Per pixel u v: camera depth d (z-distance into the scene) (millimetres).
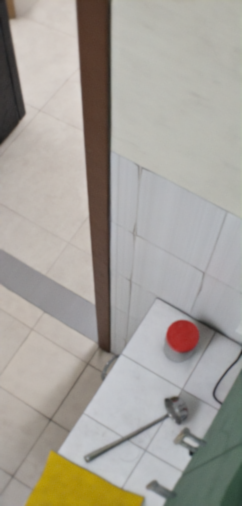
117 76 963
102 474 1454
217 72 824
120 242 1517
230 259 1262
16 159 2965
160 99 952
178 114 959
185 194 1151
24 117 3089
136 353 1603
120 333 2203
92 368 2492
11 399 2424
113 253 1603
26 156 2974
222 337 1626
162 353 1604
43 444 2341
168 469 1462
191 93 896
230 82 826
